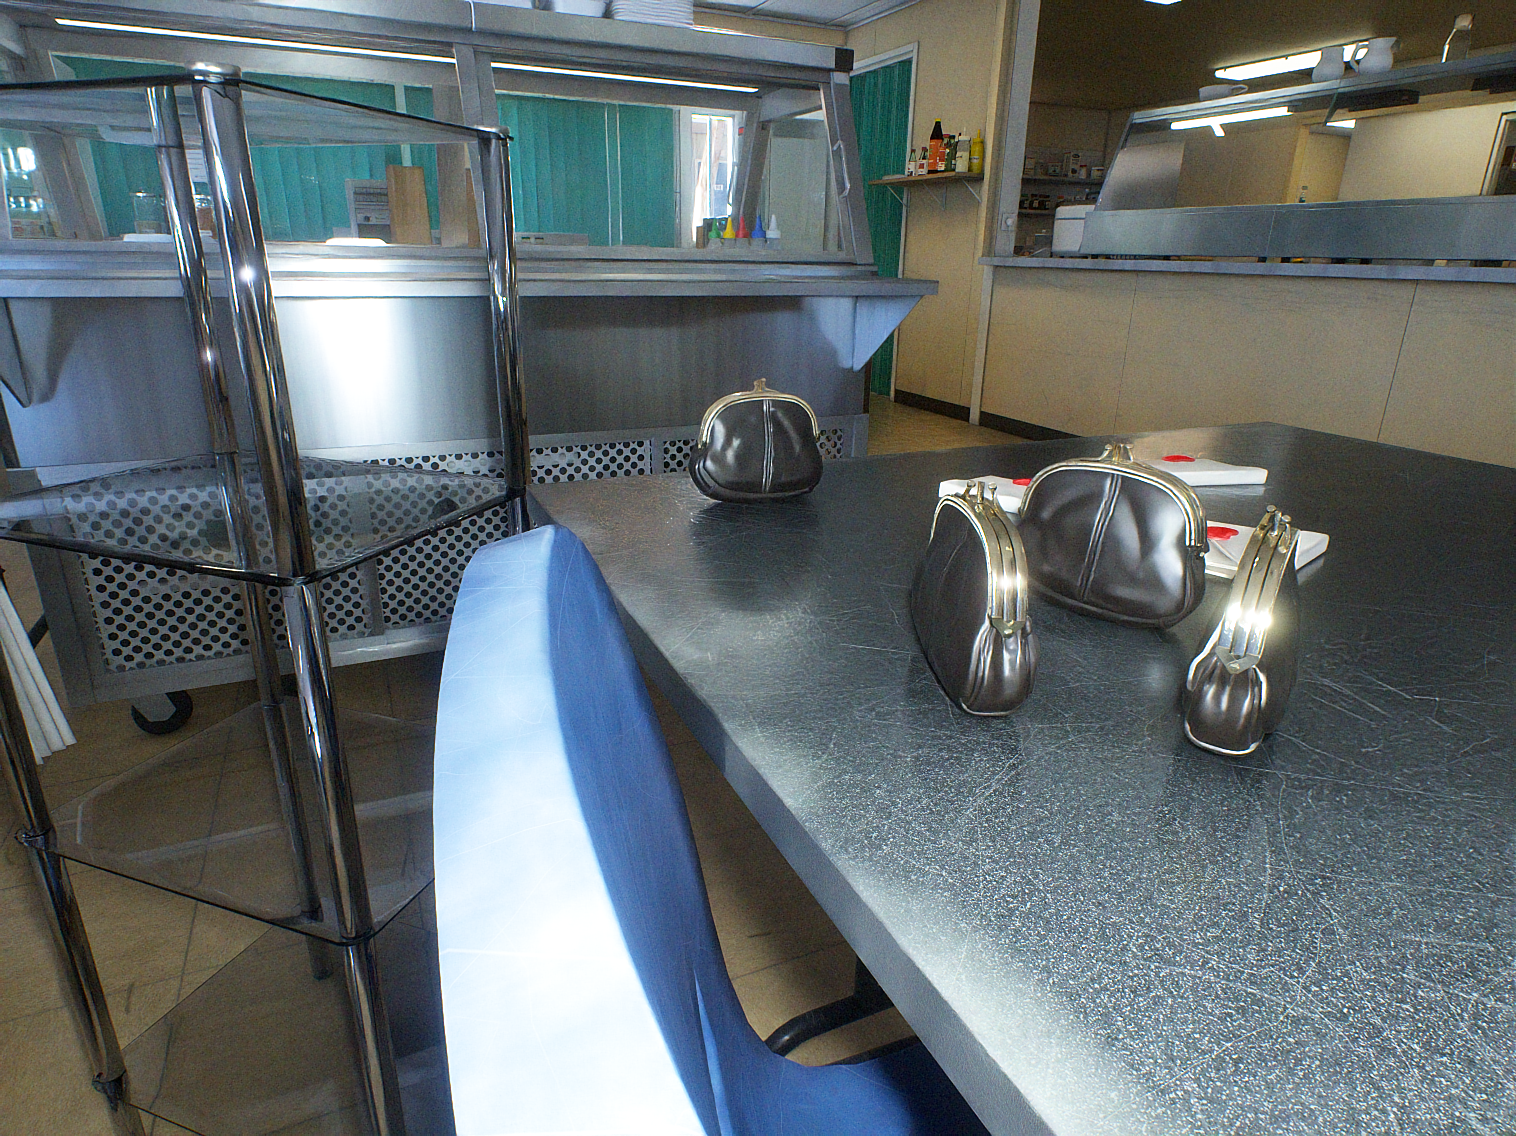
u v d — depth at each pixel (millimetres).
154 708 1729
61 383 1451
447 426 1723
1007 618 351
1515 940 259
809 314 1968
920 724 371
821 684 404
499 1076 127
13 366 1387
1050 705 389
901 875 281
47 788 1582
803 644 444
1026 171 8575
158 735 1758
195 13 1504
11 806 1530
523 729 212
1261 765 346
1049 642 452
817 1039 1108
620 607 497
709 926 454
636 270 1780
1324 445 953
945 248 5223
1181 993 238
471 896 164
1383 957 251
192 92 502
